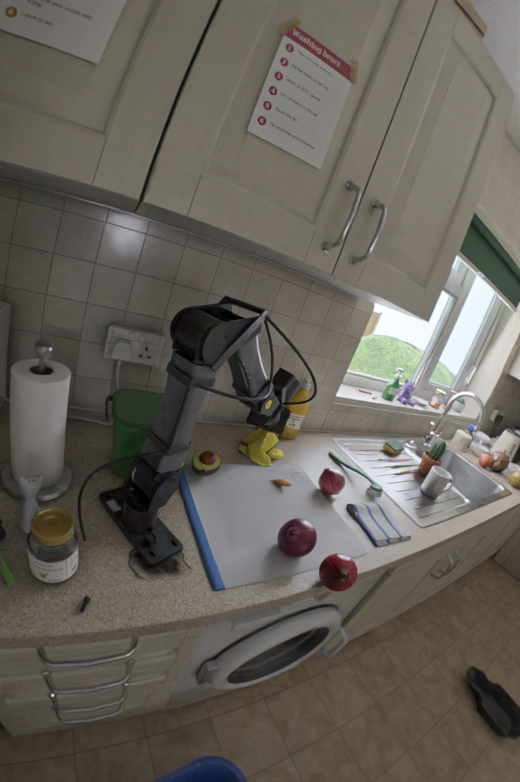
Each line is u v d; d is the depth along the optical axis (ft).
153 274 2.411
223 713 2.738
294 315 3.173
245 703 2.921
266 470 2.841
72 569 1.241
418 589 3.944
